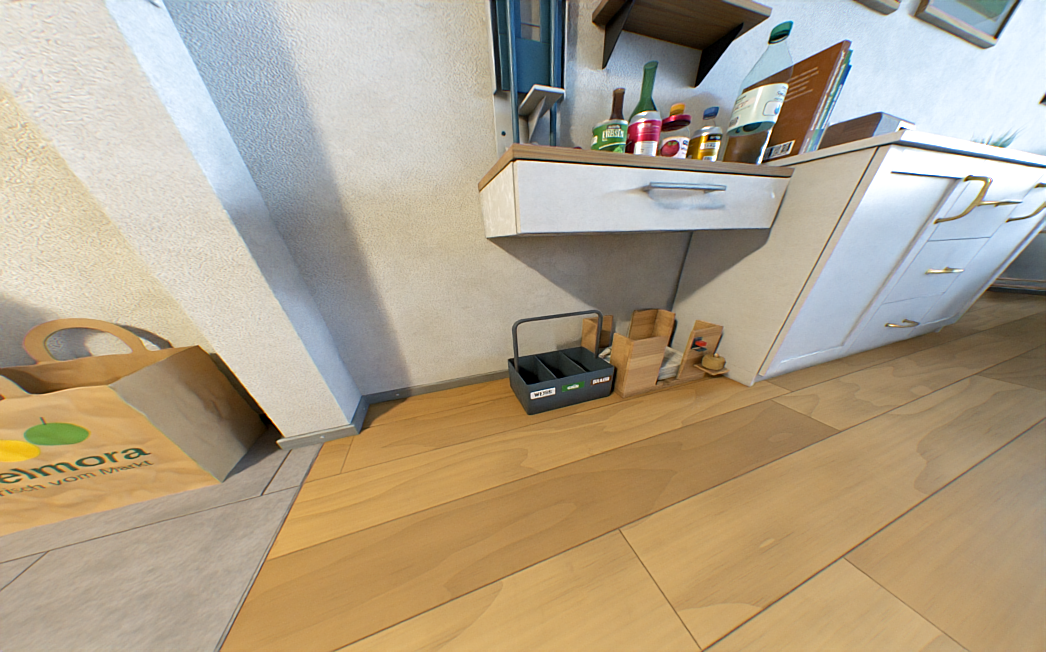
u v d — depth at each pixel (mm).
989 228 850
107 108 344
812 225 642
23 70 313
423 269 704
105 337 558
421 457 622
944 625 333
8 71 310
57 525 491
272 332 531
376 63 499
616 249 875
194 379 573
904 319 987
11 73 311
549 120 632
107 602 380
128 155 368
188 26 415
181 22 411
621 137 489
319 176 549
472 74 552
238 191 468
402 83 524
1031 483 513
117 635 347
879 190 569
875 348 1120
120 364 564
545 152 411
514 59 527
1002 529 437
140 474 510
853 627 334
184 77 405
